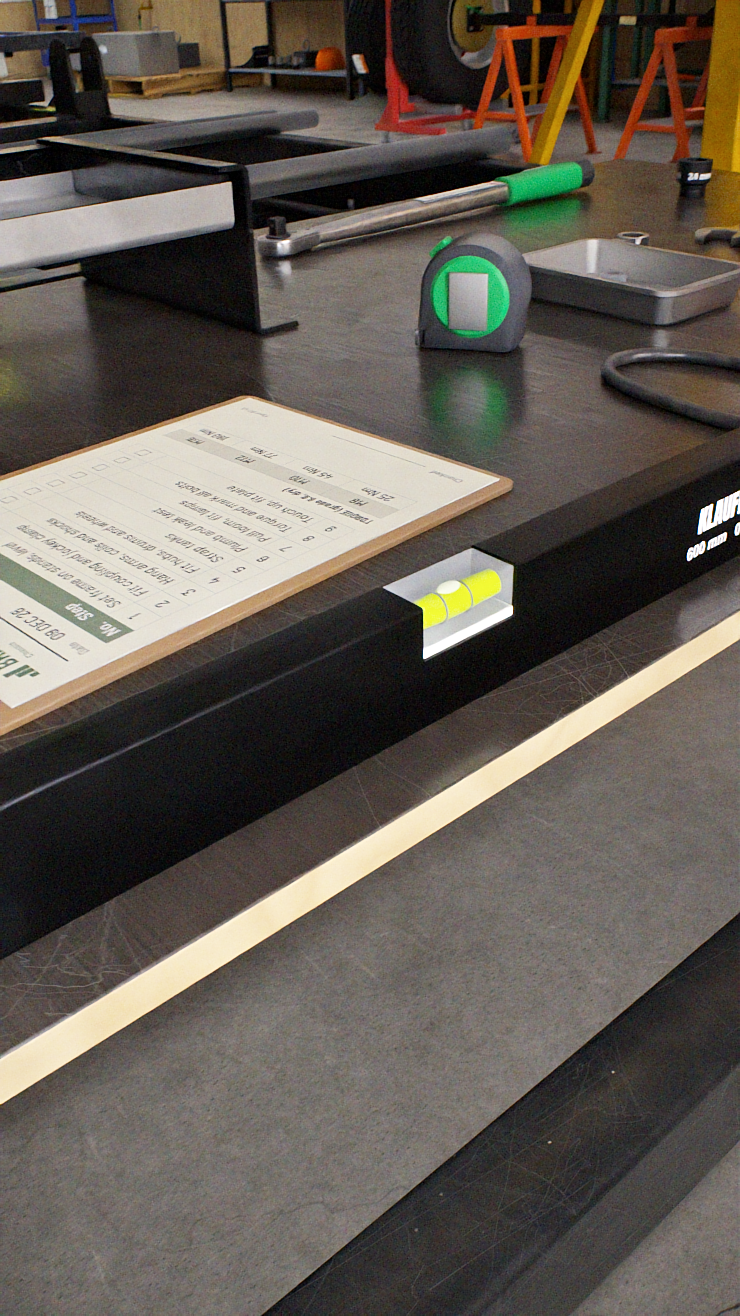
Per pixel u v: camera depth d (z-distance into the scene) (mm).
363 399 744
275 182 1485
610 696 446
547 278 920
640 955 1090
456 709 433
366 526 568
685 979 501
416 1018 1035
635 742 1386
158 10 10582
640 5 6537
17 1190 901
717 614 490
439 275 798
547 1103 449
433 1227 406
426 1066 990
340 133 6703
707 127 2742
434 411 720
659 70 7011
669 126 4756
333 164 1537
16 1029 310
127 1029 1037
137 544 559
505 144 1732
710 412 679
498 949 1104
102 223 761
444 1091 967
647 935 1112
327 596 515
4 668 463
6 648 477
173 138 1938
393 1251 399
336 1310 382
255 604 505
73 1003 317
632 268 979
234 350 849
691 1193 877
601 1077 459
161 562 541
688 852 1213
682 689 1482
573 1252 421
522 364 797
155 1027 1038
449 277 794
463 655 422
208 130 1976
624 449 655
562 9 6993
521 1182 420
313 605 509
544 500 598
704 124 2745
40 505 604
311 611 504
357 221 1160
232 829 375
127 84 9604
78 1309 817
